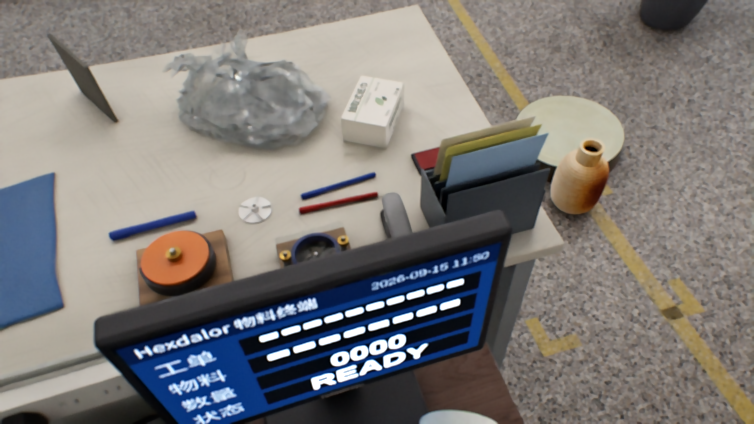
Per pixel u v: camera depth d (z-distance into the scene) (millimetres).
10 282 975
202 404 660
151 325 527
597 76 2410
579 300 1791
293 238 1016
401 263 564
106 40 2642
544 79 2413
